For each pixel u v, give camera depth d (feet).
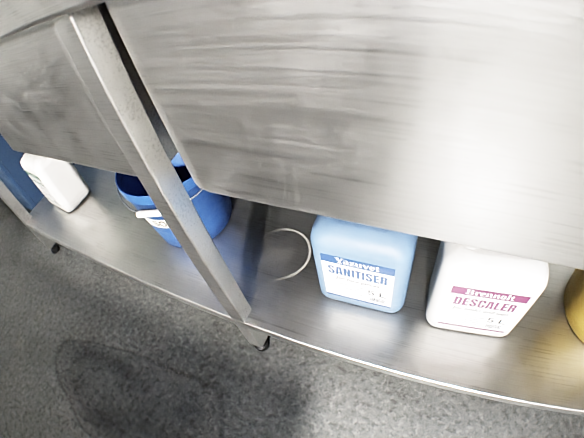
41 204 3.868
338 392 2.578
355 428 2.363
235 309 2.278
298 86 0.888
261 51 0.845
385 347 2.139
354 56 0.759
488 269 1.602
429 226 1.092
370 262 1.894
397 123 0.853
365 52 0.740
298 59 0.824
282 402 2.593
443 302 1.880
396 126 0.861
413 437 2.231
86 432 2.547
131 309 3.409
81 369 2.993
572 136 0.654
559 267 2.221
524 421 2.091
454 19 0.601
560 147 0.689
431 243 2.602
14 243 4.474
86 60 1.011
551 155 0.716
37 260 4.137
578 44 0.512
